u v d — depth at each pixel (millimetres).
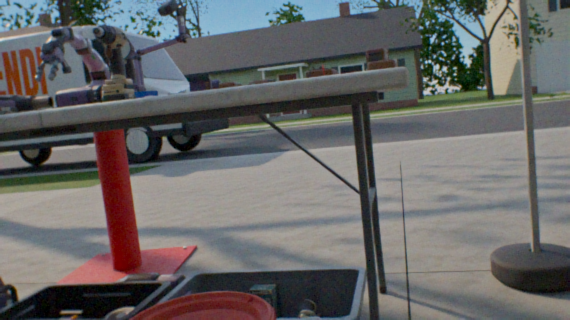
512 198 2918
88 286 1667
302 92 1103
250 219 3115
